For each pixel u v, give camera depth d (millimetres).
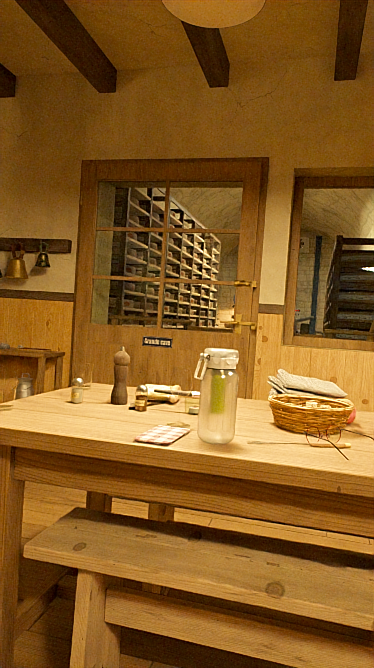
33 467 1281
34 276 4030
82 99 3909
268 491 1134
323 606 1072
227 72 3554
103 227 3824
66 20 3070
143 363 3742
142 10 3075
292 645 1211
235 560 1242
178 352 3674
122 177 3772
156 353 3716
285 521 1125
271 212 3559
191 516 2656
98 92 3875
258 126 3575
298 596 1097
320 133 3471
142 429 1275
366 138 3398
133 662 1514
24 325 4057
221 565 1212
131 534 1350
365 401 3417
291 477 1038
